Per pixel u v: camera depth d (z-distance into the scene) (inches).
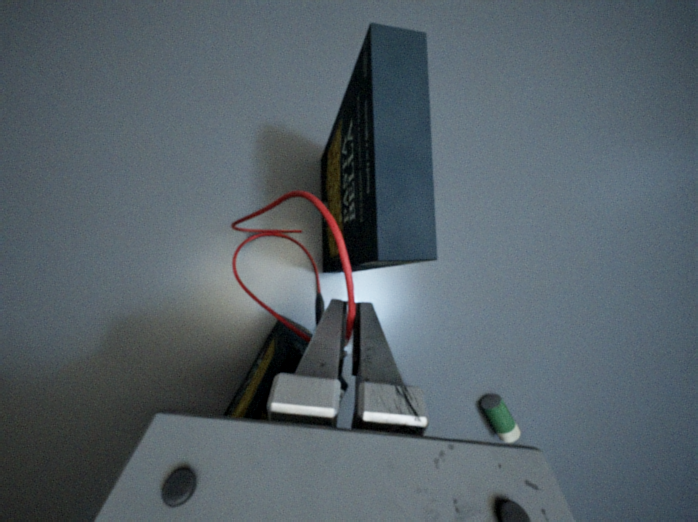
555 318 16.10
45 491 10.57
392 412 3.23
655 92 19.31
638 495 16.39
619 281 17.33
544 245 16.33
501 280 15.53
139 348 11.58
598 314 16.78
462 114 15.82
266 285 12.85
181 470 2.41
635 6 19.54
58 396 10.88
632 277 17.58
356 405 3.58
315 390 3.37
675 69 19.92
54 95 11.63
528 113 16.83
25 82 11.45
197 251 12.34
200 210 12.50
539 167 16.69
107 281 11.53
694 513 17.18
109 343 11.37
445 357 14.46
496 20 16.85
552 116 17.20
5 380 10.57
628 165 18.24
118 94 12.15
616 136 18.21
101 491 10.94
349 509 2.35
